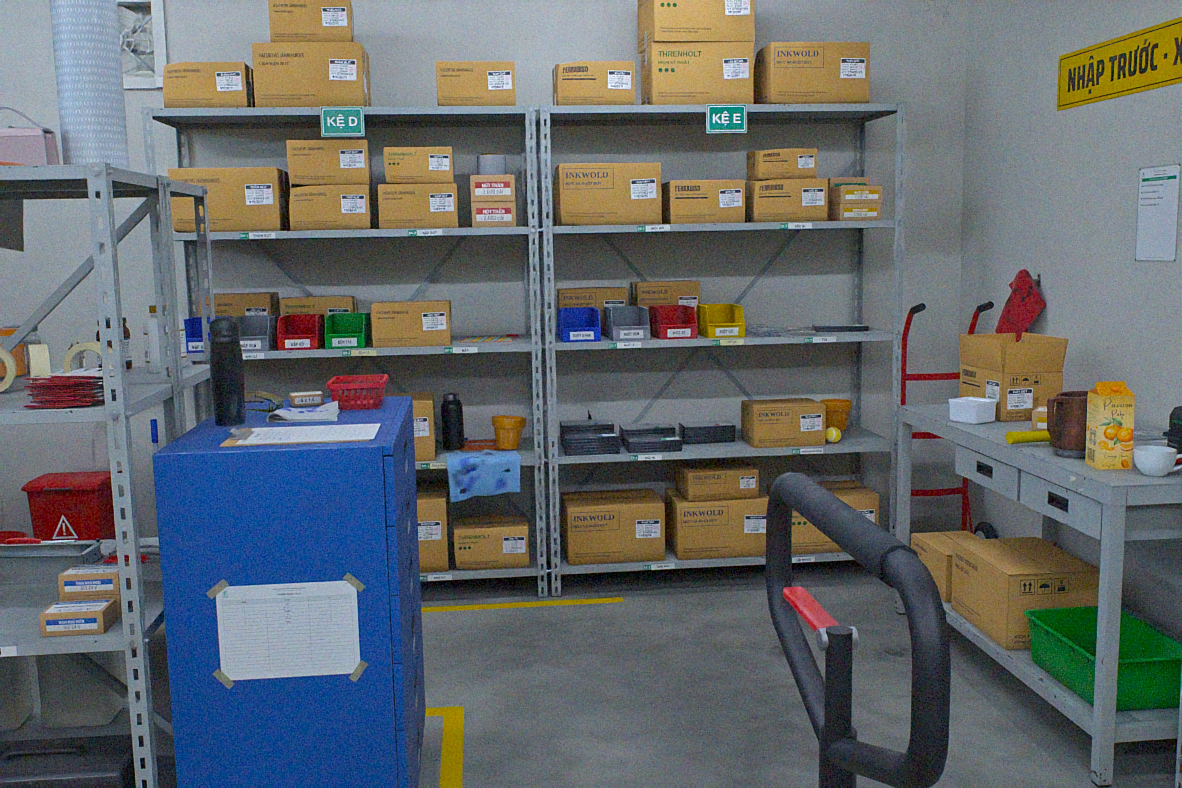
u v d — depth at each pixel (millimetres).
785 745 3141
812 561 4601
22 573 2834
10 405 2349
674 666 3741
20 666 3085
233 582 2381
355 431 2540
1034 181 4352
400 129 4694
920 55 4886
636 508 4517
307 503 2375
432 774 3009
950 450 5150
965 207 4967
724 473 4562
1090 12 3924
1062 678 3124
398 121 4642
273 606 2397
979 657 3768
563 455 4461
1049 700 3101
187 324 4343
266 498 2365
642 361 4939
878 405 5084
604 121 4739
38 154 2699
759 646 3910
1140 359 3697
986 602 3520
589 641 3991
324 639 2419
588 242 4843
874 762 837
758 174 4408
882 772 816
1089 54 3933
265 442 2418
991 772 2960
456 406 4600
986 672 3638
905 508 4146
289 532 2380
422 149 4247
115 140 2782
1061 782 2898
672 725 3285
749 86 4331
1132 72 3683
